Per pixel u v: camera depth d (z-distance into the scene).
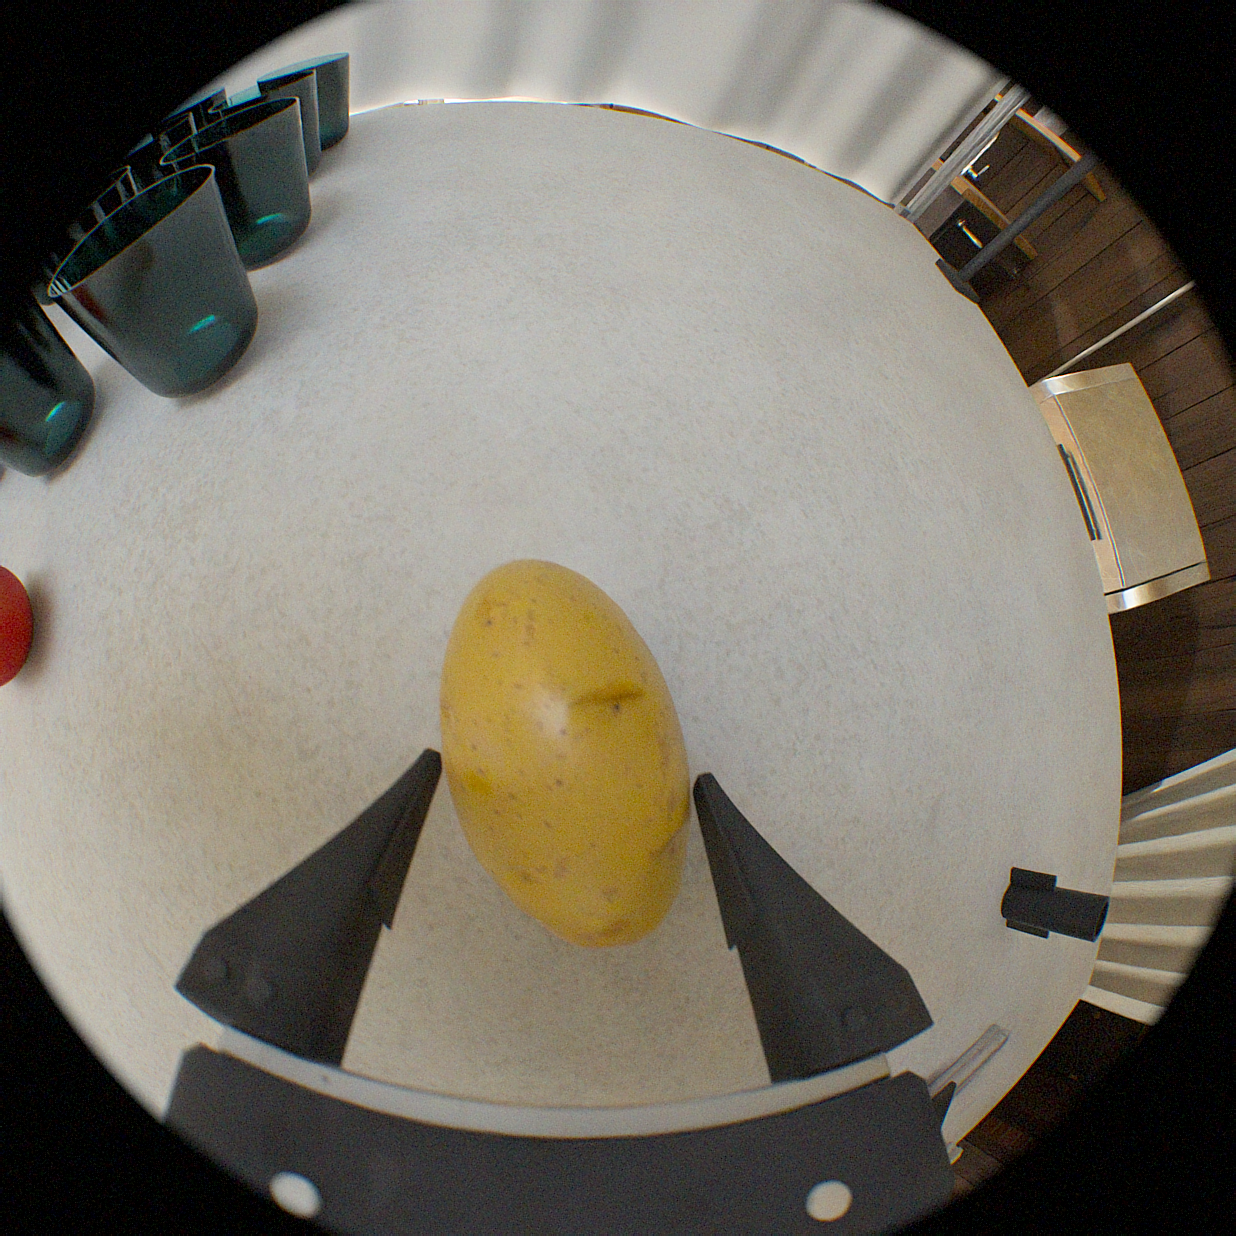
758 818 0.151
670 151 0.251
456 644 0.092
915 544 0.200
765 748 0.157
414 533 0.141
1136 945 0.371
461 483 0.149
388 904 0.064
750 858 0.079
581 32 0.158
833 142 0.297
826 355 0.215
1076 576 0.275
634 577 0.157
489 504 0.150
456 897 0.122
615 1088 0.115
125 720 0.098
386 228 0.164
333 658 0.127
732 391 0.187
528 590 0.091
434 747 0.130
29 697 0.077
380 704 0.129
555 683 0.083
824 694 0.168
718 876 0.084
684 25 0.155
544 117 0.231
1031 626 0.227
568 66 0.201
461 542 0.145
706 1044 0.127
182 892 0.092
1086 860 0.223
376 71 0.150
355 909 0.055
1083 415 0.462
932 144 0.249
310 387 0.140
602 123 0.246
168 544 0.115
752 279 0.216
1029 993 0.180
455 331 0.160
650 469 0.167
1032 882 0.166
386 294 0.156
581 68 0.206
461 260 0.169
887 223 0.344
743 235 0.230
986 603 0.212
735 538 0.171
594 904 0.085
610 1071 0.117
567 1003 0.121
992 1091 0.155
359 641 0.130
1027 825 0.196
